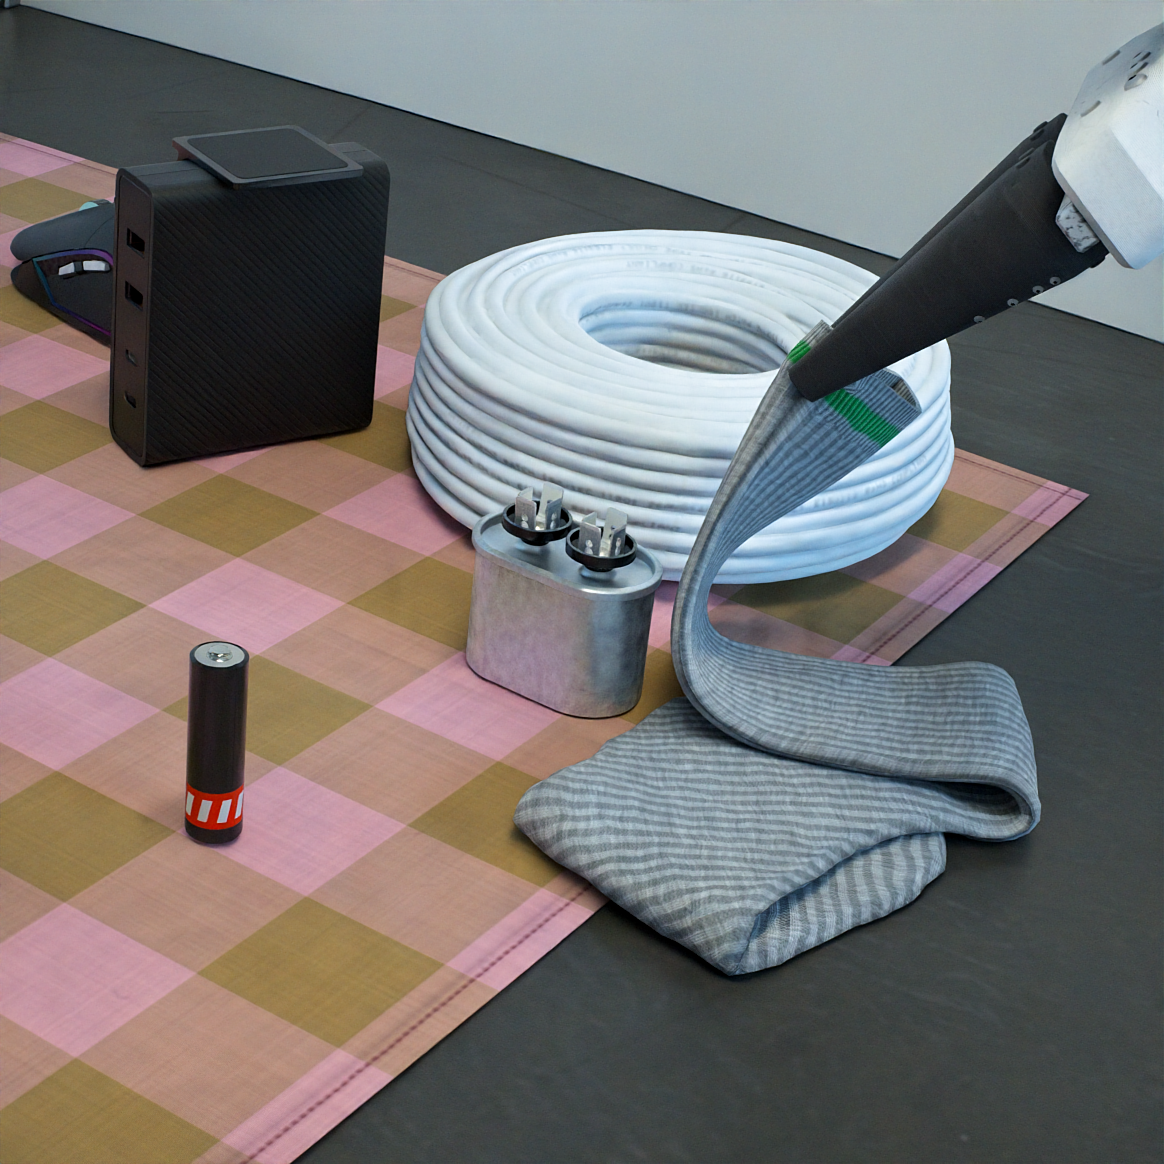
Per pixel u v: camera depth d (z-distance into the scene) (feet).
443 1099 1.679
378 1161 1.615
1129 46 1.949
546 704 2.150
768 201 3.385
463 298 2.520
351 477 2.524
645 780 1.997
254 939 1.813
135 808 1.949
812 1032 1.788
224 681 1.840
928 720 2.115
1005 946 1.908
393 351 2.829
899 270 1.923
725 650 2.227
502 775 2.051
